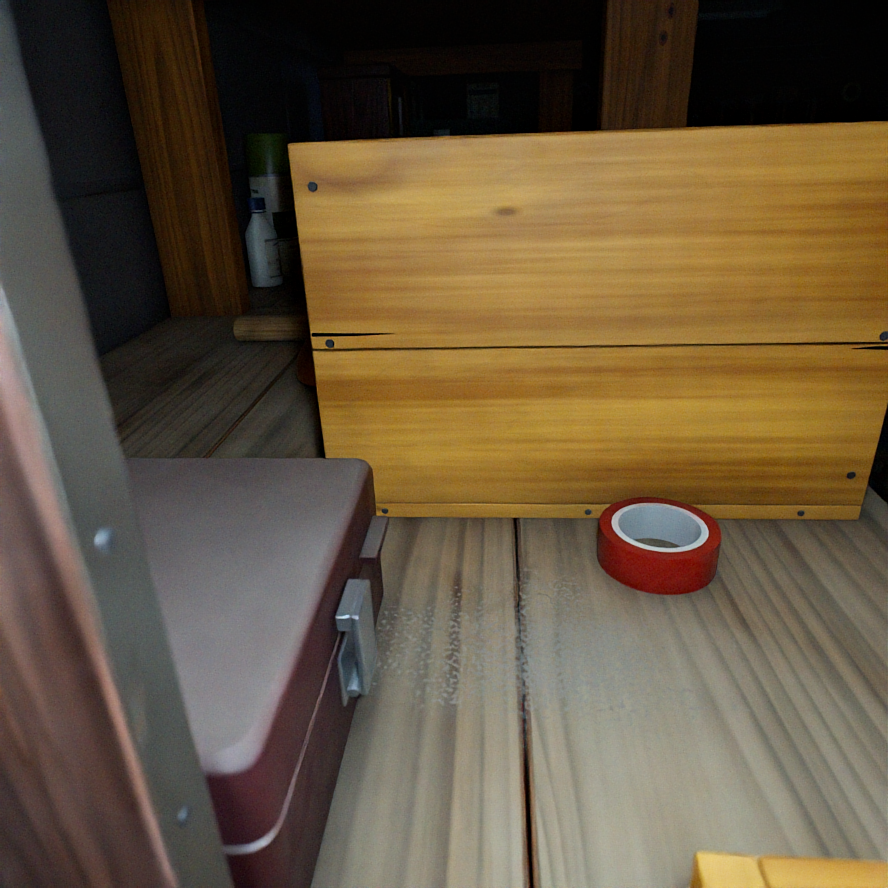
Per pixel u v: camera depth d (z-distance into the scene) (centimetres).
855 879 12.8
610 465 35.0
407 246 31.1
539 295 31.6
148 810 10.0
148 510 24.7
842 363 32.0
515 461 35.3
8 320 7.1
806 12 397.9
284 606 19.4
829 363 32.0
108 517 8.8
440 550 34.2
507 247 30.8
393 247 31.1
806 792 21.2
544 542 34.5
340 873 19.3
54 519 7.9
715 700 24.7
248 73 111.5
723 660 26.5
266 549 22.1
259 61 116.7
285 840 16.5
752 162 28.7
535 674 26.2
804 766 22.0
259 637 18.2
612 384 33.2
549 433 34.5
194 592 20.1
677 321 31.7
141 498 25.6
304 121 143.4
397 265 31.5
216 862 12.2
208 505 24.9
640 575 30.3
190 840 11.2
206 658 17.5
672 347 32.2
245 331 69.4
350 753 23.1
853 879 12.8
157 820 10.2
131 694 9.4
